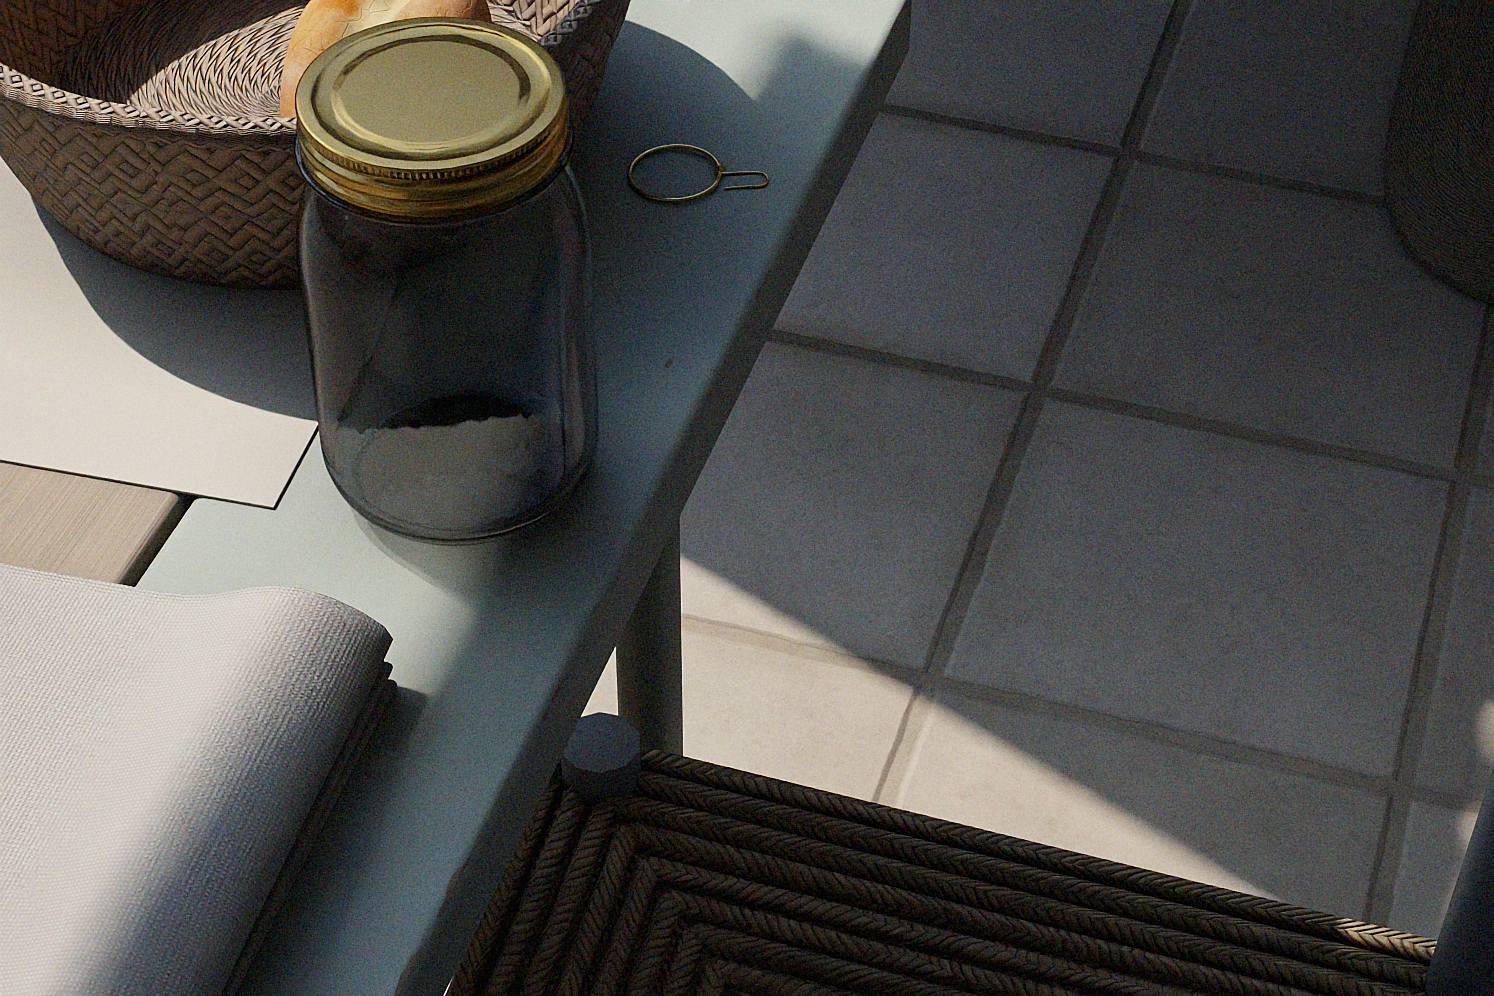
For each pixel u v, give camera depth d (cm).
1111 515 191.3
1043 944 109.7
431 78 75.4
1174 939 109.5
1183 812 172.0
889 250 212.6
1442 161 219.9
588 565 81.4
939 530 190.1
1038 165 220.6
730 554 188.3
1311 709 178.3
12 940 68.8
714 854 112.6
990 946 109.3
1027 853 112.7
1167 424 198.2
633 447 85.1
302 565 81.3
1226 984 108.1
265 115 96.4
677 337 88.9
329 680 74.8
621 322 89.5
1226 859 169.3
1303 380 201.8
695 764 115.9
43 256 91.5
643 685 118.7
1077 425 198.1
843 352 203.8
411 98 74.7
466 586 80.7
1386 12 236.7
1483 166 219.5
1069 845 170.0
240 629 75.6
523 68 75.8
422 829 74.0
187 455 84.5
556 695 77.9
